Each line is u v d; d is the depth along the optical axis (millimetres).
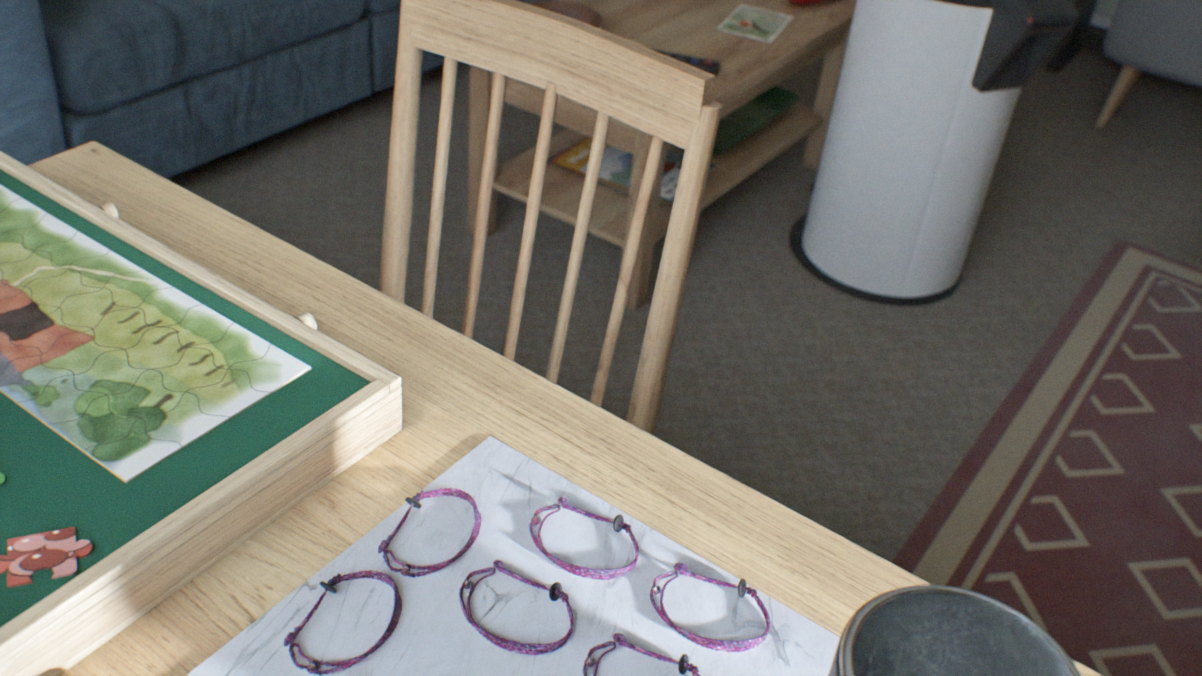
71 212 964
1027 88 3403
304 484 775
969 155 2210
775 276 2442
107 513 700
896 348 2269
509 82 2217
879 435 2047
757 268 2461
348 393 810
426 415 863
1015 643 514
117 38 2126
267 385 807
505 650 694
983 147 2215
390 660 681
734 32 2389
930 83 2118
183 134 2333
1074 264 2599
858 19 2195
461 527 771
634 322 2256
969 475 1975
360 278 2289
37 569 659
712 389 2107
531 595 730
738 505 817
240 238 1034
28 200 973
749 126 2696
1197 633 1733
